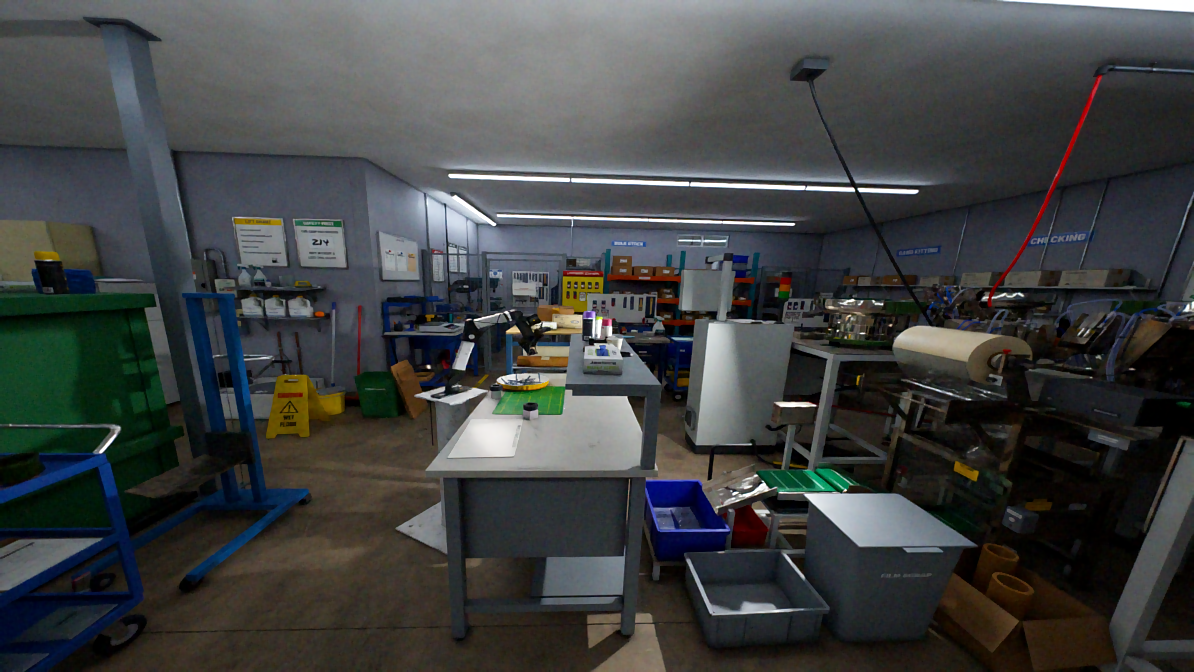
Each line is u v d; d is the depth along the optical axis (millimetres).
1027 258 4221
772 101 2249
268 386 3710
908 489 2427
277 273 3679
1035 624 1197
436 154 3342
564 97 2256
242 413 1874
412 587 1571
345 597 1515
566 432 1458
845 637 1363
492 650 1312
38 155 3375
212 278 3612
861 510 1436
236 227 3568
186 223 3515
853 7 1481
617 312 4348
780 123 2550
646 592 1572
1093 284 3497
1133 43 1657
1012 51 1730
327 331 3822
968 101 2197
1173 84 1972
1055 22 1538
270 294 3720
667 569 1702
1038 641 1186
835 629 1383
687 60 1856
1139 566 1156
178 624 1383
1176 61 1777
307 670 1232
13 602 1281
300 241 3618
